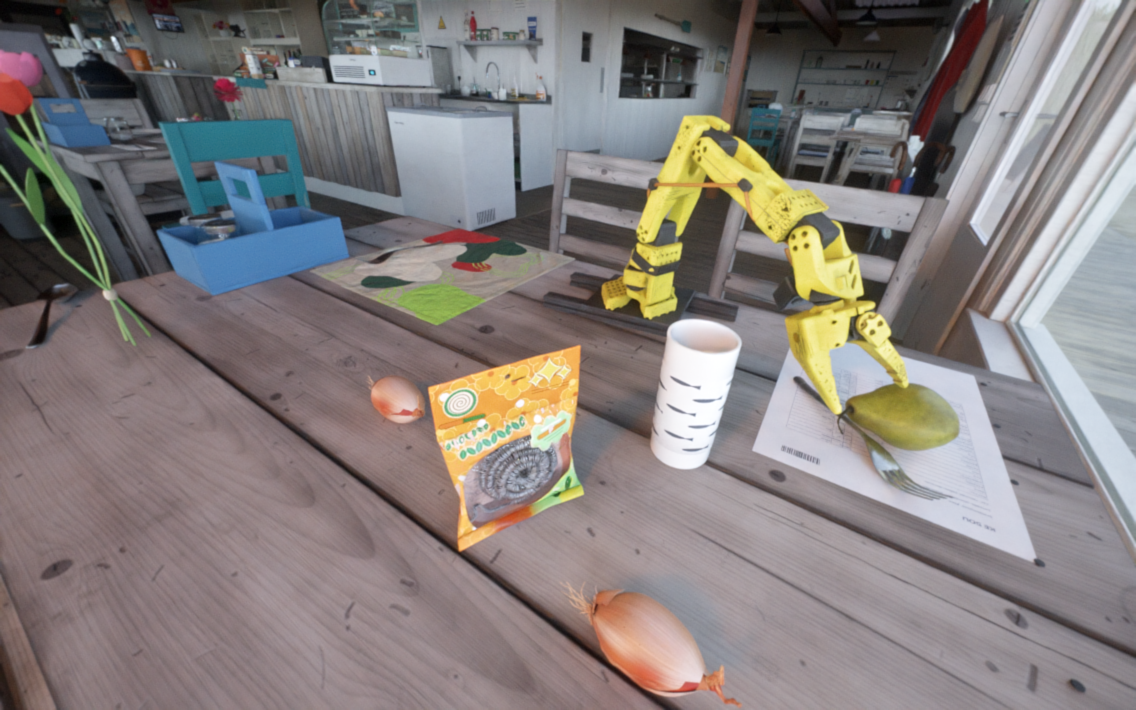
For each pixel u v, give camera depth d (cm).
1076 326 243.2
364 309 63.0
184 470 36.0
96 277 244.9
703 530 33.3
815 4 621.8
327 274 72.6
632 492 36.2
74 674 23.7
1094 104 90.4
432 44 539.3
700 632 27.0
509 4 464.1
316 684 23.8
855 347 58.8
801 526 34.0
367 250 83.7
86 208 203.0
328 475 36.2
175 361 49.3
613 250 126.7
